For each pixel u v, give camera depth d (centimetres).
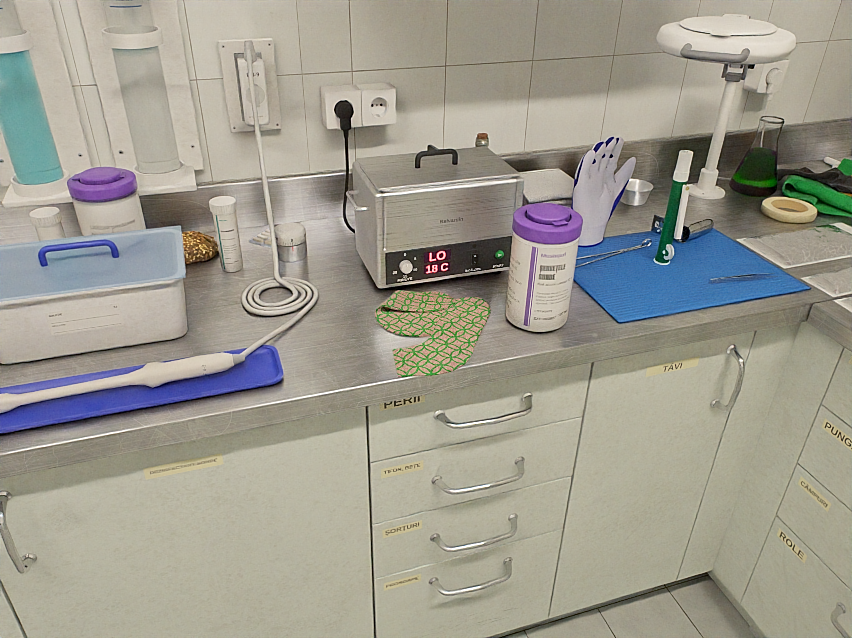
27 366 104.2
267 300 121.6
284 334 112.5
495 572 141.5
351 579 128.3
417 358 106.4
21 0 115.6
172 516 107.1
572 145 164.5
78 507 100.7
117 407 94.9
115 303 103.9
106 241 106.9
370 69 140.5
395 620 139.1
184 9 124.9
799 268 134.8
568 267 108.7
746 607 159.3
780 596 148.2
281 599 125.0
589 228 138.3
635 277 130.1
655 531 152.5
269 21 130.2
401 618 139.4
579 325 116.2
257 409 97.4
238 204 143.7
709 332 119.2
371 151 149.4
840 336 119.1
